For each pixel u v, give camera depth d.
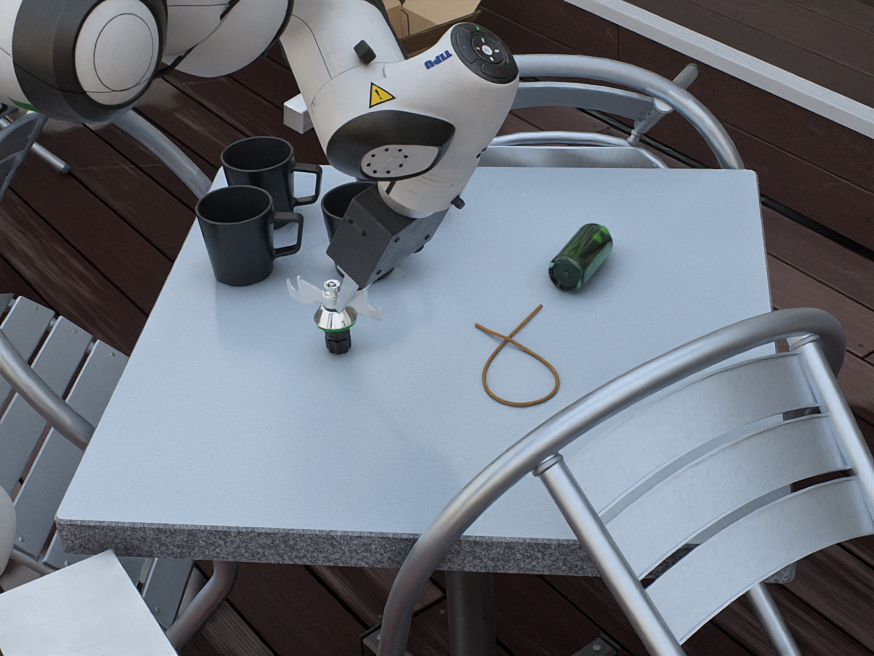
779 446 1.385
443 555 1.357
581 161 2.270
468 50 1.290
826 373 1.431
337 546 1.415
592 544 1.299
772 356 1.418
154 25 0.956
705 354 1.346
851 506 1.397
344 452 1.500
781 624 1.828
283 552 1.427
